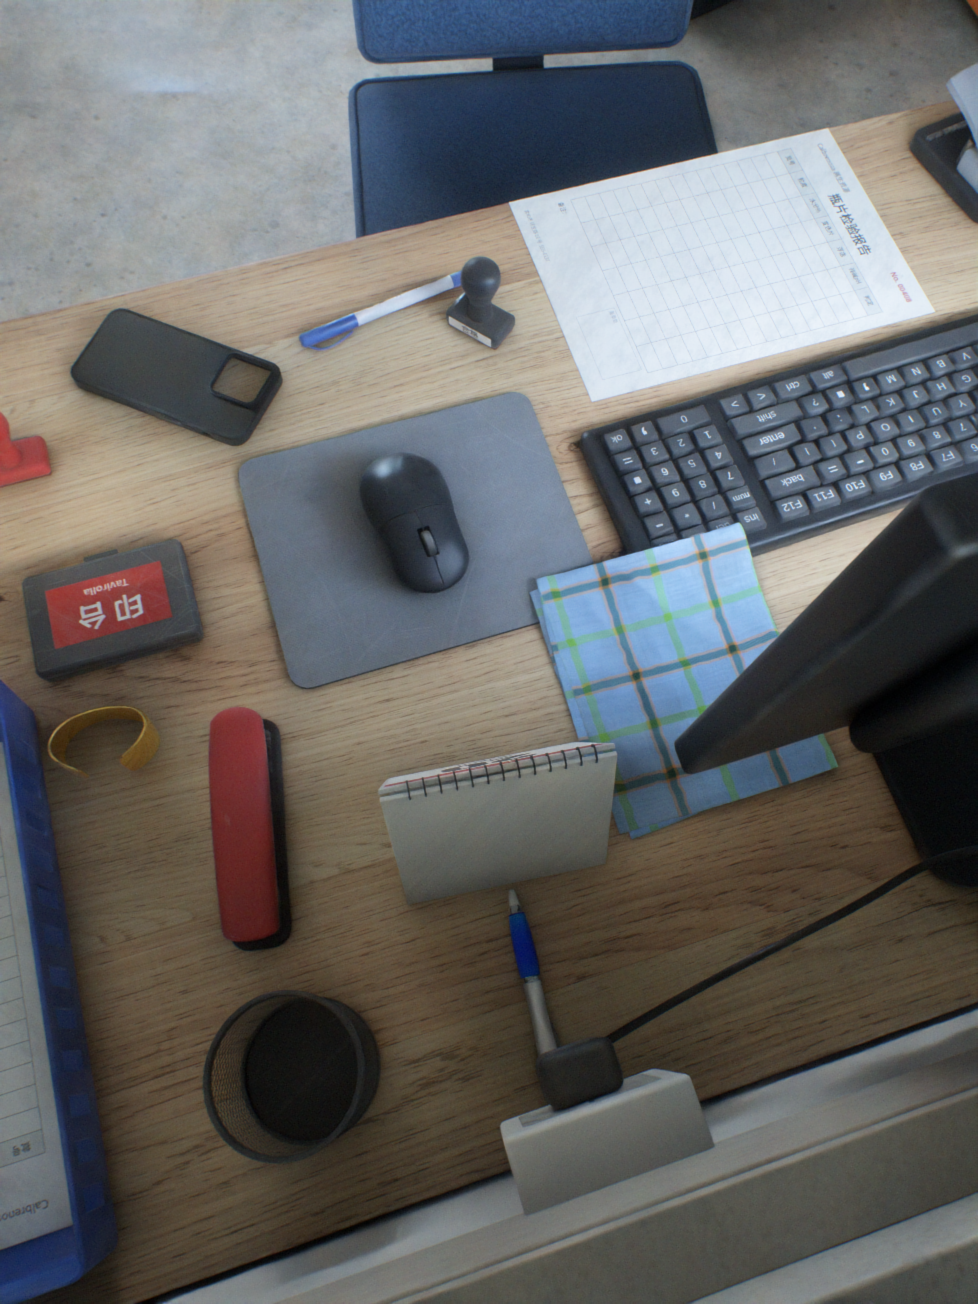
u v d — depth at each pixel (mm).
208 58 1943
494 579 715
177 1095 594
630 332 799
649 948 628
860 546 734
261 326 797
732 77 1945
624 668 691
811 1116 411
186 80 1921
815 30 1996
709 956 627
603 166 1237
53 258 1761
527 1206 406
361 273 818
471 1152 585
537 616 705
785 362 792
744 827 657
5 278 1744
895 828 658
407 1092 596
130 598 690
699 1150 414
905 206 852
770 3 2022
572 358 790
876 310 811
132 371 768
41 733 673
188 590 694
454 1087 598
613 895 640
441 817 555
